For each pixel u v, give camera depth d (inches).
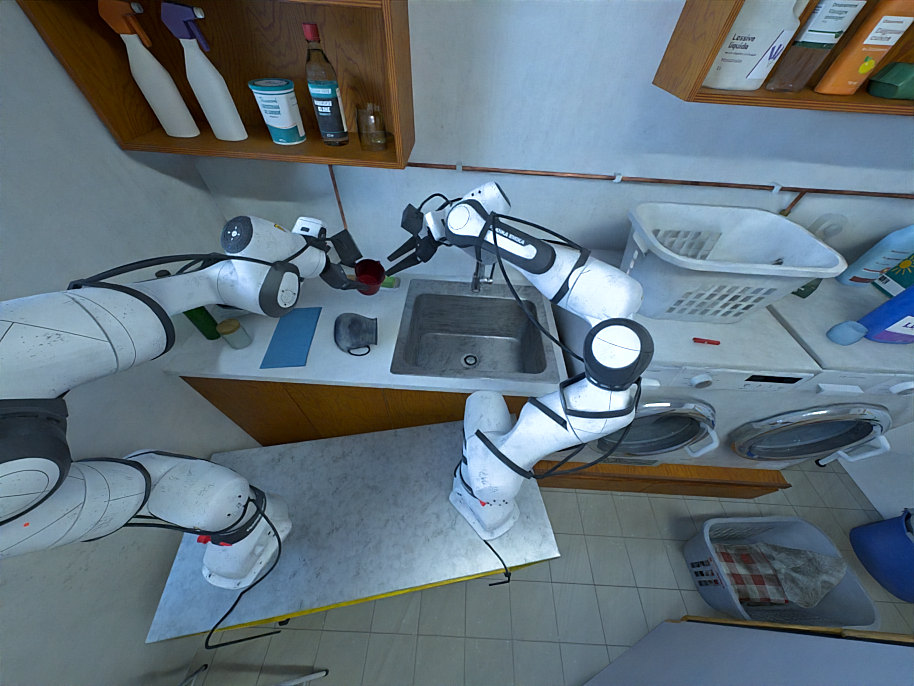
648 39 31.03
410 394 42.60
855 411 39.01
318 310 47.07
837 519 64.54
